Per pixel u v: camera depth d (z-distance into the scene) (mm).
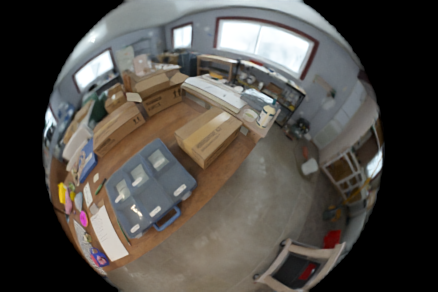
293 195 1066
